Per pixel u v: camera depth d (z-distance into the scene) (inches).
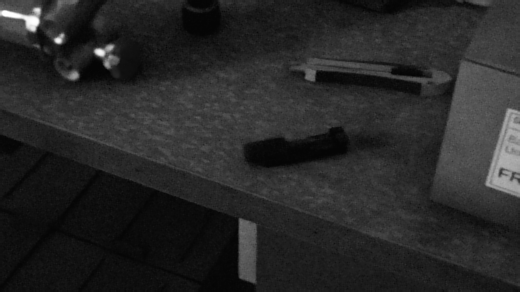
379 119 26.17
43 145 26.47
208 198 24.46
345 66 27.75
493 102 20.34
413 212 23.02
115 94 26.86
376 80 27.21
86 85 27.20
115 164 25.42
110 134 25.31
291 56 28.76
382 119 26.17
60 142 25.95
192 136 25.33
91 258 43.59
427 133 25.69
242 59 28.55
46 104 26.38
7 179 48.08
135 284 42.31
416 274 22.55
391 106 26.70
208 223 45.73
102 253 43.87
